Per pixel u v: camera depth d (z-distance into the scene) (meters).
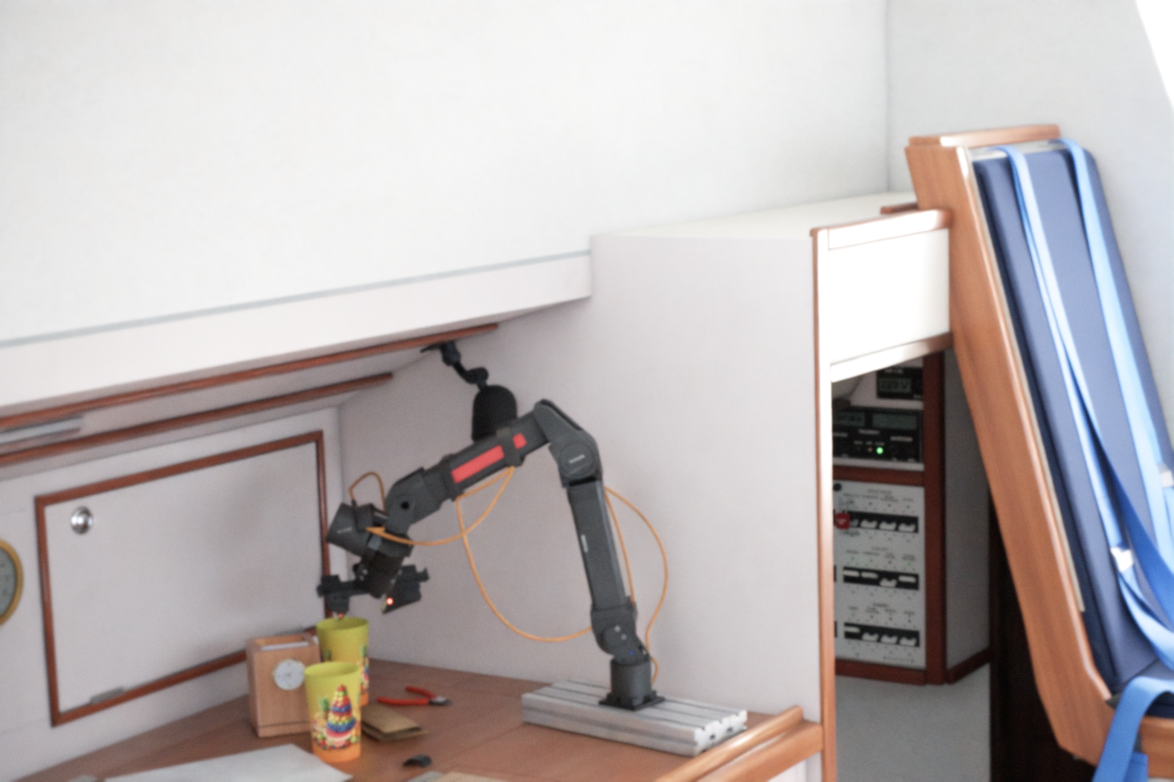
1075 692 3.654
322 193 2.901
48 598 3.207
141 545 3.366
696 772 3.096
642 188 3.555
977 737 4.385
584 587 3.542
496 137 3.215
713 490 3.393
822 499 3.301
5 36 2.440
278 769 3.196
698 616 3.442
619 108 3.484
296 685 3.353
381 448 3.708
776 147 3.916
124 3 2.586
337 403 3.720
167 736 3.372
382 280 3.016
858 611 4.226
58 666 3.239
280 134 2.826
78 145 2.539
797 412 3.299
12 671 3.170
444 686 3.602
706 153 3.715
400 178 3.035
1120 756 3.596
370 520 3.251
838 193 4.125
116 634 3.334
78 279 2.552
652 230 3.497
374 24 2.969
